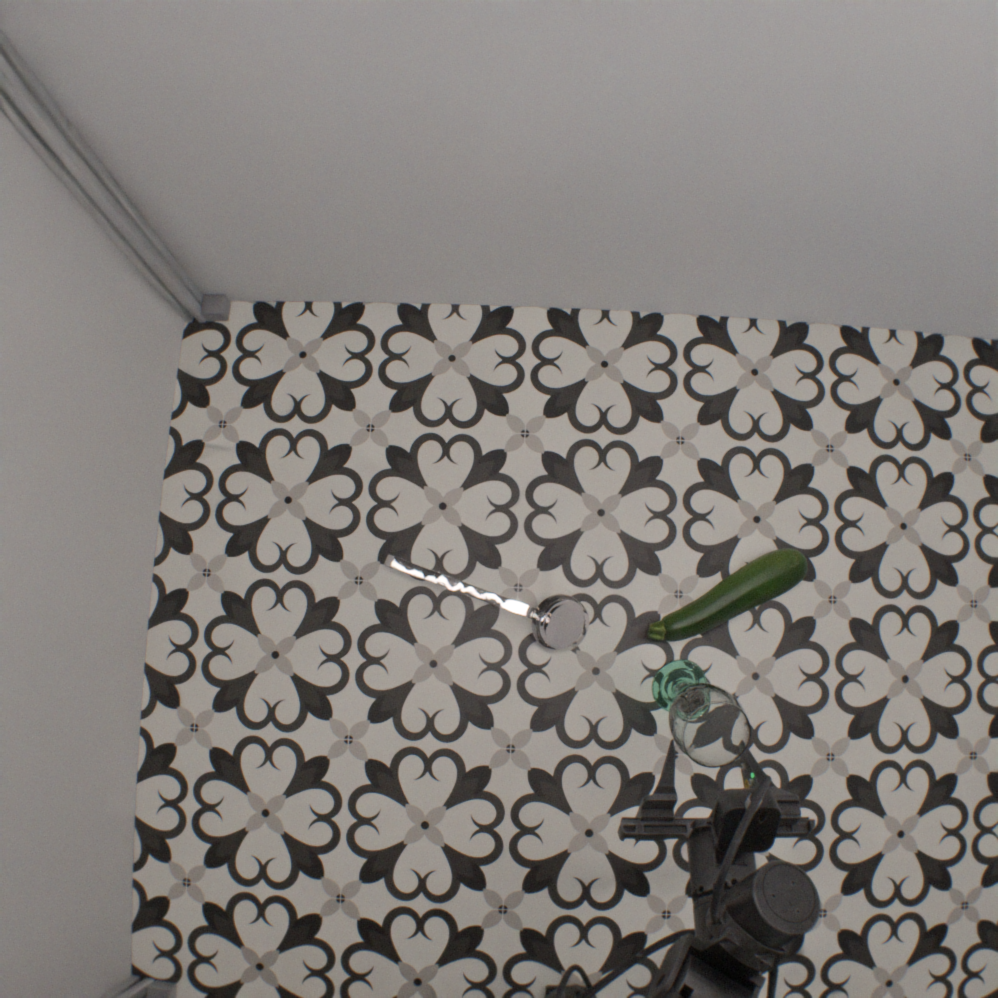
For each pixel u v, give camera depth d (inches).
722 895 27.42
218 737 41.39
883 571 42.05
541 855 40.16
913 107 26.36
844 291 40.49
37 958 30.64
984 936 38.75
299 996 39.17
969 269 36.87
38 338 30.85
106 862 37.47
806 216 34.19
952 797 40.06
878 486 42.78
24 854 30.41
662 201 34.07
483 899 39.86
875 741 40.65
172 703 41.70
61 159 29.95
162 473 43.47
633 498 42.94
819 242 36.16
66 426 33.52
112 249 36.13
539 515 42.89
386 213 36.06
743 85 26.51
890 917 39.15
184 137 30.49
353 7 23.84
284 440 43.82
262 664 41.95
